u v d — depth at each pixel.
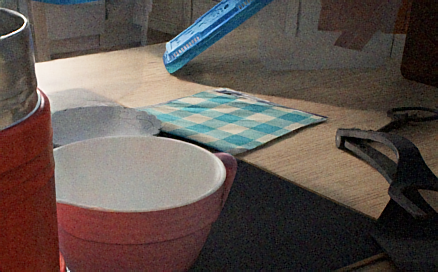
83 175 0.553
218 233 0.592
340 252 0.560
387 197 0.659
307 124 0.845
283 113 0.883
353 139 0.762
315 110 0.901
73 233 0.452
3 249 0.241
